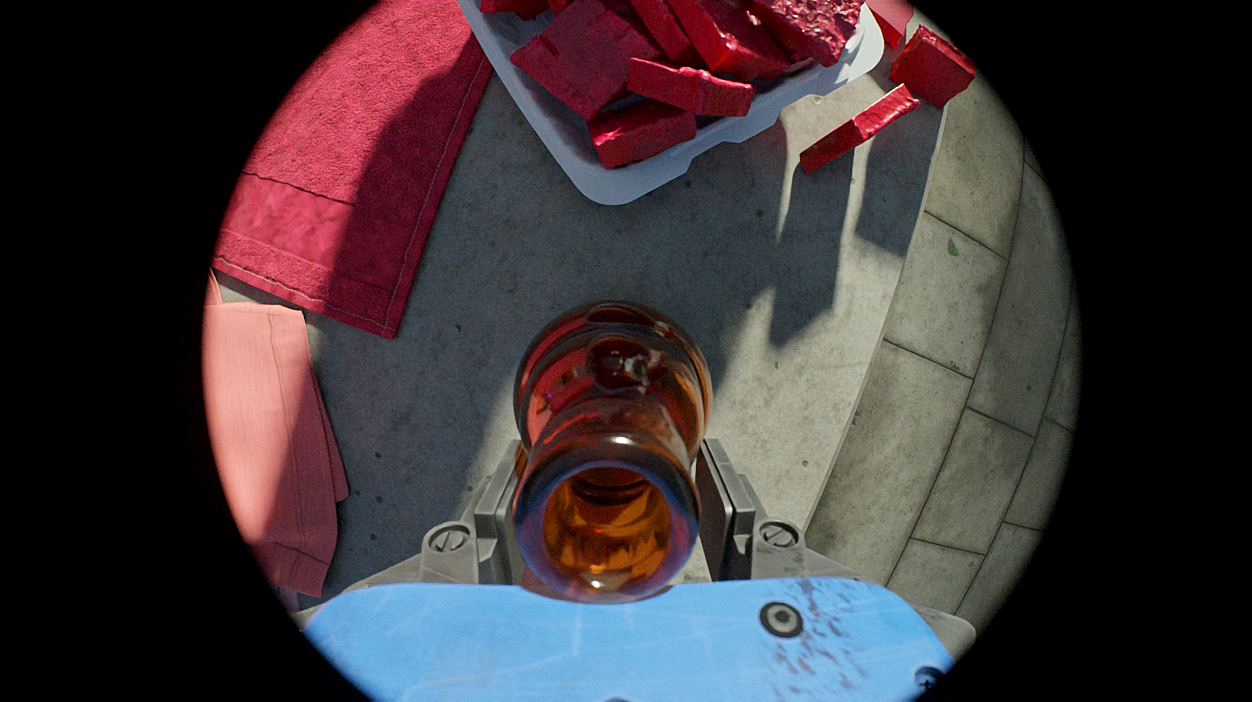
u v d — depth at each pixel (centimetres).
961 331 109.8
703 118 21.8
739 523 9.4
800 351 24.3
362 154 21.2
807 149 22.1
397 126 21.2
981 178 106.2
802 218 23.6
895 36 21.8
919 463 112.5
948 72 19.8
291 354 21.6
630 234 23.0
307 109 20.5
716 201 23.2
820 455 25.0
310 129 20.7
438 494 23.6
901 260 24.3
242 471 20.8
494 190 22.3
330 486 22.4
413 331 22.7
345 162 21.1
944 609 119.0
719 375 24.1
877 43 18.0
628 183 19.9
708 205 23.2
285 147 20.7
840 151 20.2
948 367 110.5
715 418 24.3
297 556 22.1
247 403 21.0
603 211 22.8
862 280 24.2
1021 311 110.9
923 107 23.5
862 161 23.5
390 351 22.7
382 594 5.2
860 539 113.4
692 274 23.5
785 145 23.2
